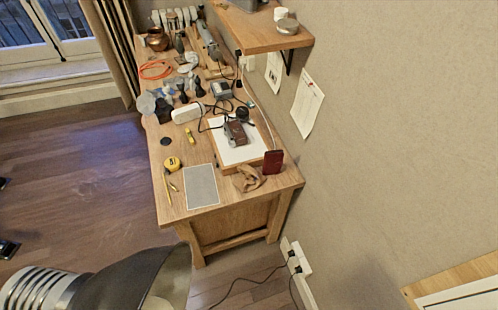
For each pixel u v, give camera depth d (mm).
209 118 1171
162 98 1240
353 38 585
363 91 597
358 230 759
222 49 1674
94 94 2430
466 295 458
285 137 1125
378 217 657
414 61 457
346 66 631
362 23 549
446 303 504
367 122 609
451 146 431
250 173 982
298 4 767
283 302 1427
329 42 672
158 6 2065
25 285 315
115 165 1999
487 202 398
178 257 402
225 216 1239
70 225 1678
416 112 478
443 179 459
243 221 1364
